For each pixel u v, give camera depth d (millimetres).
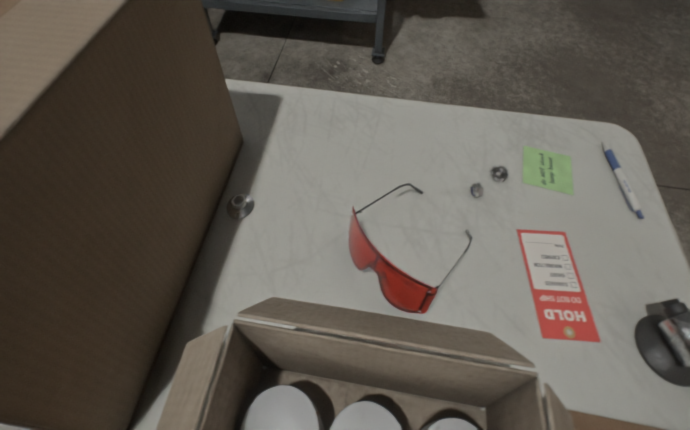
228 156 557
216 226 519
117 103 317
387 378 356
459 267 479
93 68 287
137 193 356
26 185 243
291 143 607
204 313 449
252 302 456
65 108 266
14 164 233
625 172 564
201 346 322
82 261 297
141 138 353
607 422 377
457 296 457
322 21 2197
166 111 388
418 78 1882
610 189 547
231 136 560
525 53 1991
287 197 545
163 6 365
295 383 396
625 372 406
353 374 366
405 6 2282
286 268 481
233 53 2025
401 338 292
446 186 553
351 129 624
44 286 264
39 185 252
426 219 521
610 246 494
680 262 479
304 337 298
